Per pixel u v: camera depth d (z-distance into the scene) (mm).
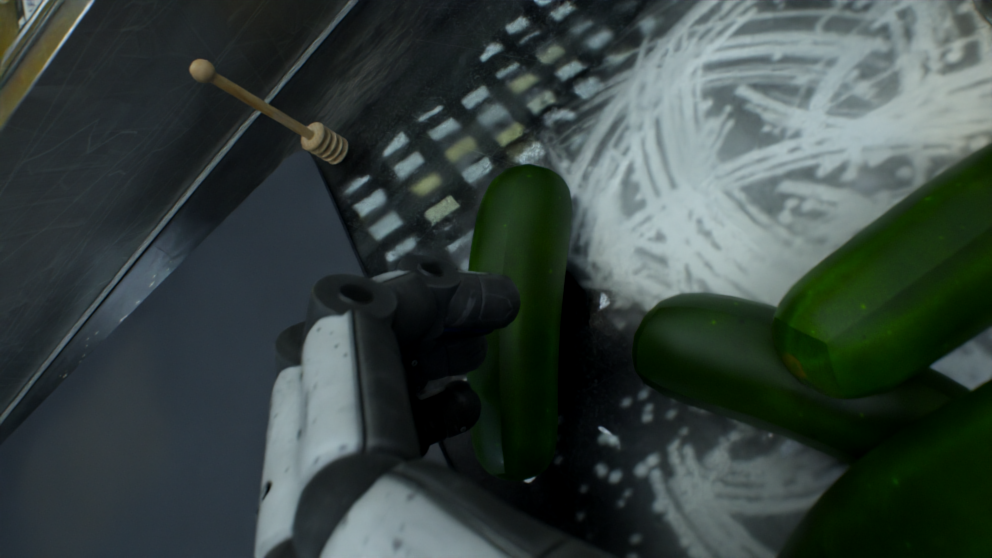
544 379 230
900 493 132
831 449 177
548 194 246
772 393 179
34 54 346
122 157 400
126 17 338
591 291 265
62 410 454
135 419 402
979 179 148
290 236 371
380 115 366
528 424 225
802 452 208
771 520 207
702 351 188
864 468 147
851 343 143
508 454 224
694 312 195
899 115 221
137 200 432
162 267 443
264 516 104
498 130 316
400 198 338
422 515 72
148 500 373
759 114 248
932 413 139
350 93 386
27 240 404
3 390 489
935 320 139
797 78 244
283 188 388
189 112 404
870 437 167
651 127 271
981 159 155
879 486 138
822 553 150
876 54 231
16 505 453
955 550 121
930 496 125
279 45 406
